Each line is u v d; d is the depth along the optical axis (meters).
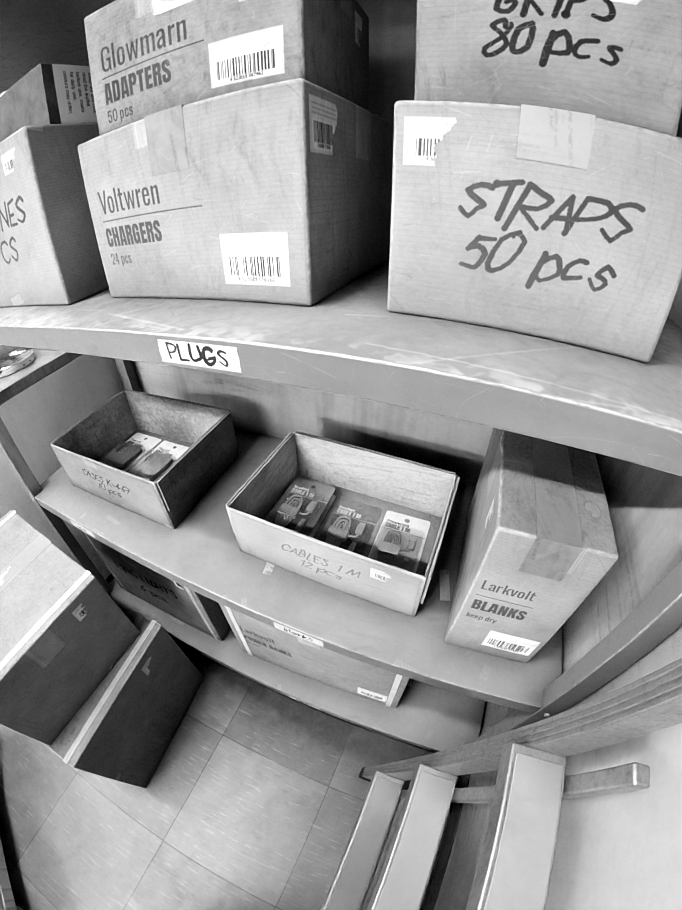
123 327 0.299
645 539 0.354
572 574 0.338
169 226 0.308
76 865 0.539
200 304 0.336
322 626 0.533
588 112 0.168
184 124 0.240
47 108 0.271
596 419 0.188
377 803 0.550
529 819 0.216
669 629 0.251
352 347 0.239
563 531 0.331
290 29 0.189
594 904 0.176
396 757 0.797
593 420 0.189
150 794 0.703
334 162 0.271
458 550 0.634
